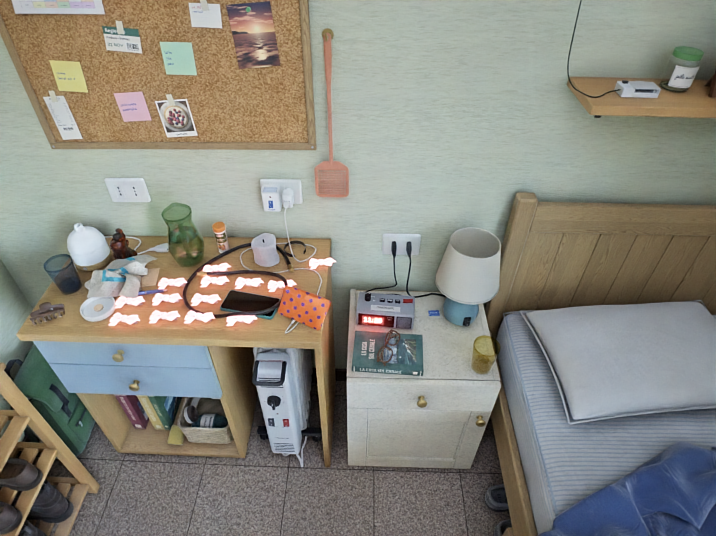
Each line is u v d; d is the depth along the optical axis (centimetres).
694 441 124.3
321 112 123.3
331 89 119.1
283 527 159.5
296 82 117.1
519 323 156.1
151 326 124.8
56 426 163.5
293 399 150.0
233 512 163.2
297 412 160.1
